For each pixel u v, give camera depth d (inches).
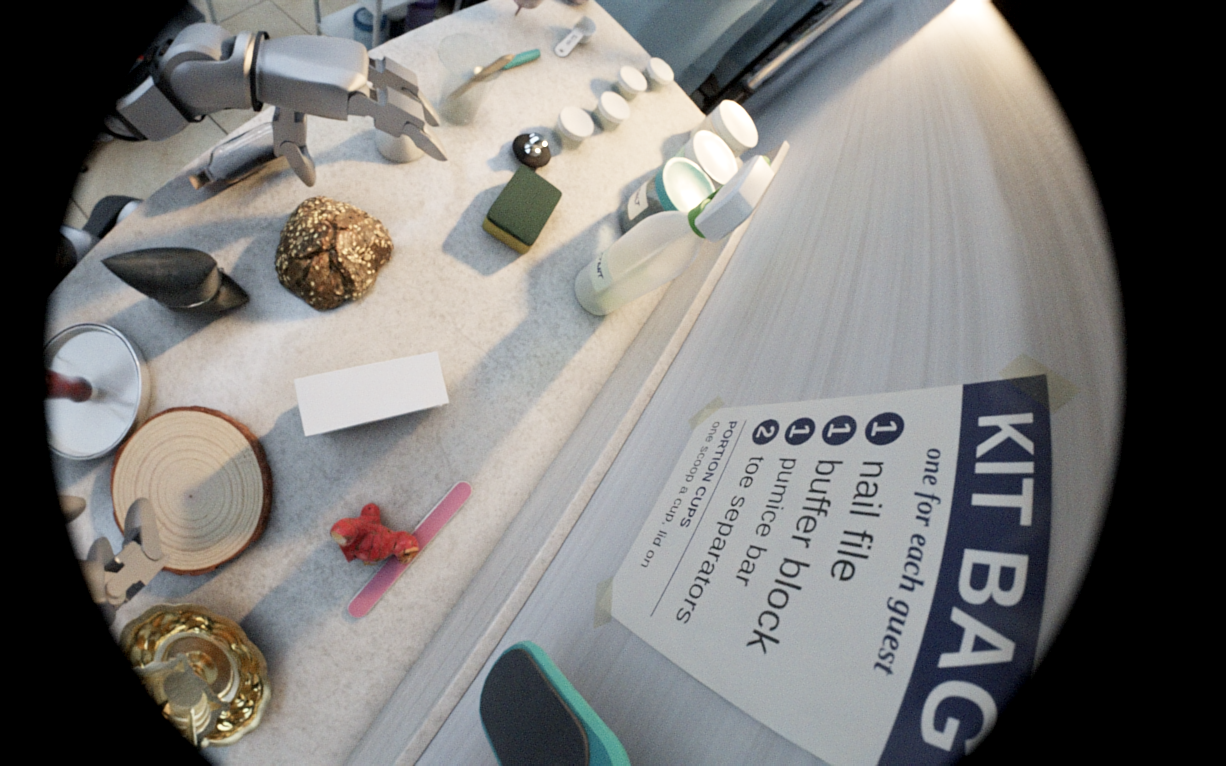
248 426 11.77
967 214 7.90
